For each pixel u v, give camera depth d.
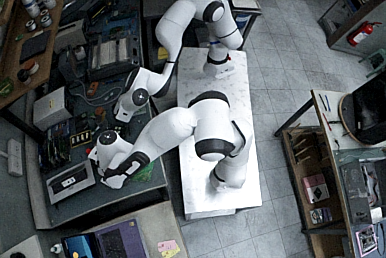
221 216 1.863
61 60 0.454
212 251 1.866
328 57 2.113
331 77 2.163
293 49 1.910
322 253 2.147
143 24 1.011
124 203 1.243
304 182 1.912
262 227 2.034
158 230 1.003
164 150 0.548
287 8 1.775
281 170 2.045
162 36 0.465
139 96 0.571
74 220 0.939
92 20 0.507
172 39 0.493
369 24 1.531
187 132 0.496
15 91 0.259
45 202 0.705
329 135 1.332
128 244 0.897
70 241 0.662
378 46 2.056
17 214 0.500
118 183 0.610
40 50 0.248
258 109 1.865
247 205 1.253
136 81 0.545
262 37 1.740
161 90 0.646
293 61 1.934
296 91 2.001
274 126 1.956
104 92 0.741
